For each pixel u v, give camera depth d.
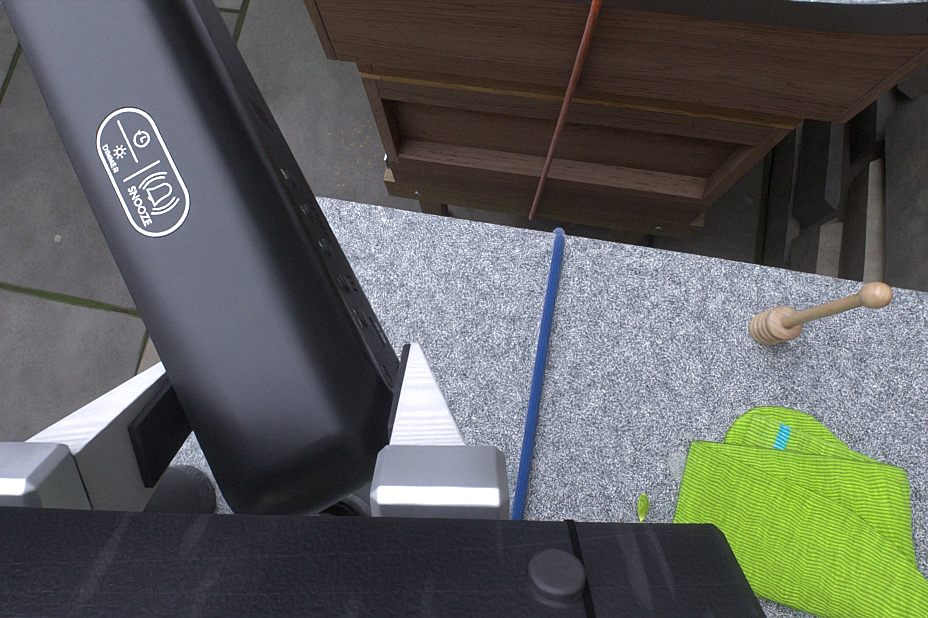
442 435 0.099
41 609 0.064
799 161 1.144
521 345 0.380
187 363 0.122
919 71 0.822
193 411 0.122
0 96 1.532
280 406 0.119
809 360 0.358
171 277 0.124
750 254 1.221
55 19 0.132
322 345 0.121
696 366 0.365
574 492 0.357
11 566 0.070
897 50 0.442
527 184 0.870
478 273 0.394
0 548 0.072
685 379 0.364
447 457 0.087
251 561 0.069
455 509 0.081
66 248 1.404
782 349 0.362
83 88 0.130
